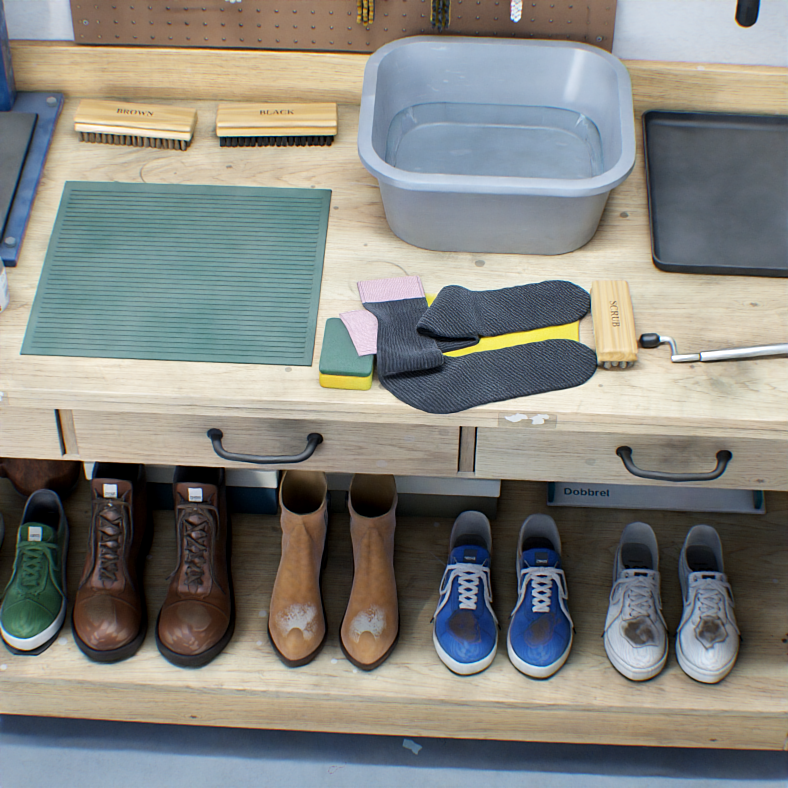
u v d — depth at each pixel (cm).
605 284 241.1
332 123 263.8
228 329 240.6
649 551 300.0
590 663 288.1
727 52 265.3
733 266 246.6
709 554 299.8
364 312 238.4
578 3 257.8
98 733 304.8
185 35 265.3
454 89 263.2
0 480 313.3
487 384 233.9
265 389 233.8
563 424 233.2
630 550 300.5
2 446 246.3
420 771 300.2
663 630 288.0
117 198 258.2
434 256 250.7
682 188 260.1
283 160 264.5
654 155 265.1
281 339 239.3
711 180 261.4
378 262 249.9
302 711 288.3
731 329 241.4
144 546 299.1
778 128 269.4
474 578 289.1
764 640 291.1
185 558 289.4
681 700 283.4
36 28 268.7
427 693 284.3
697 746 289.7
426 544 304.3
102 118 264.3
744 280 247.9
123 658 288.4
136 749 302.8
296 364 236.4
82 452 246.3
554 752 302.7
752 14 245.1
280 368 236.3
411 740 304.2
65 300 244.3
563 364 236.1
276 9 261.3
